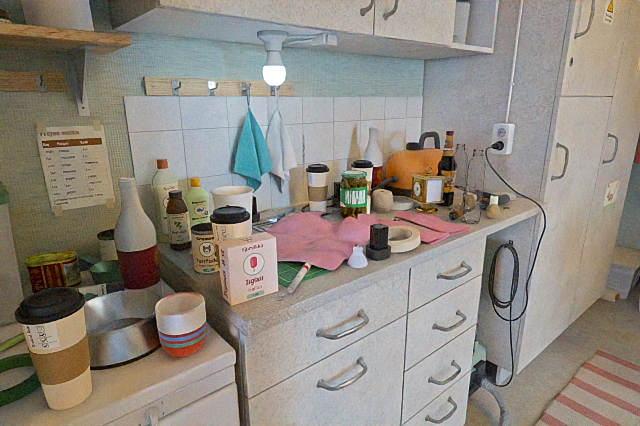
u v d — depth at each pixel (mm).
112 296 805
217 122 1236
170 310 726
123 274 845
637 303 2572
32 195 978
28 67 923
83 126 1014
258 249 780
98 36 795
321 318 864
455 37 1453
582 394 1775
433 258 1109
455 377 1256
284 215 1346
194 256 909
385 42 1251
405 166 1521
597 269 2267
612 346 2130
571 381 1856
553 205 1615
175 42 1116
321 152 1534
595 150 1805
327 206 1465
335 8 1018
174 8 783
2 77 886
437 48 1412
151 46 1079
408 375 1155
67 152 1003
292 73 1385
